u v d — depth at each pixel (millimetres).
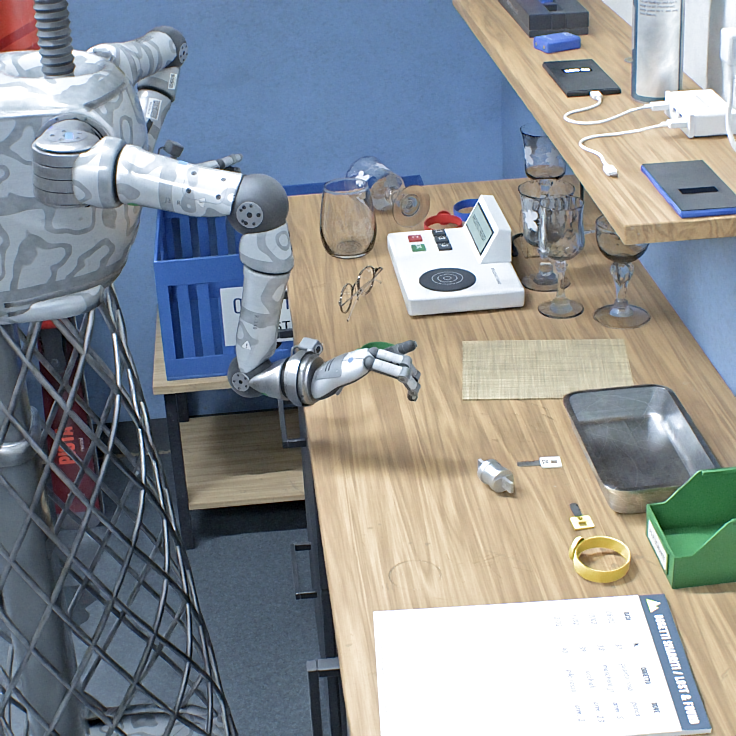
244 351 1726
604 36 2125
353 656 1419
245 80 3259
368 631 1454
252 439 3460
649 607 1454
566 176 2618
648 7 1756
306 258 2331
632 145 1671
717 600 1467
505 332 2053
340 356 1704
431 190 2584
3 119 1729
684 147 1658
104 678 2861
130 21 3174
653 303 2116
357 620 1472
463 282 2123
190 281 2984
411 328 2079
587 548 1551
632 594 1485
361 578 1537
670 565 1487
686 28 1919
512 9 2233
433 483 1701
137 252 3414
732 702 1324
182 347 3203
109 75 1812
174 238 3407
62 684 2186
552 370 1937
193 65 3232
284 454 3390
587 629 1428
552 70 1938
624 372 1921
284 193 1666
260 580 3142
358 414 1860
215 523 3354
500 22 2226
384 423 1836
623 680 1354
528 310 2115
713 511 1576
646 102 1810
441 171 3398
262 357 1729
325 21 3217
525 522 1617
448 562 1556
